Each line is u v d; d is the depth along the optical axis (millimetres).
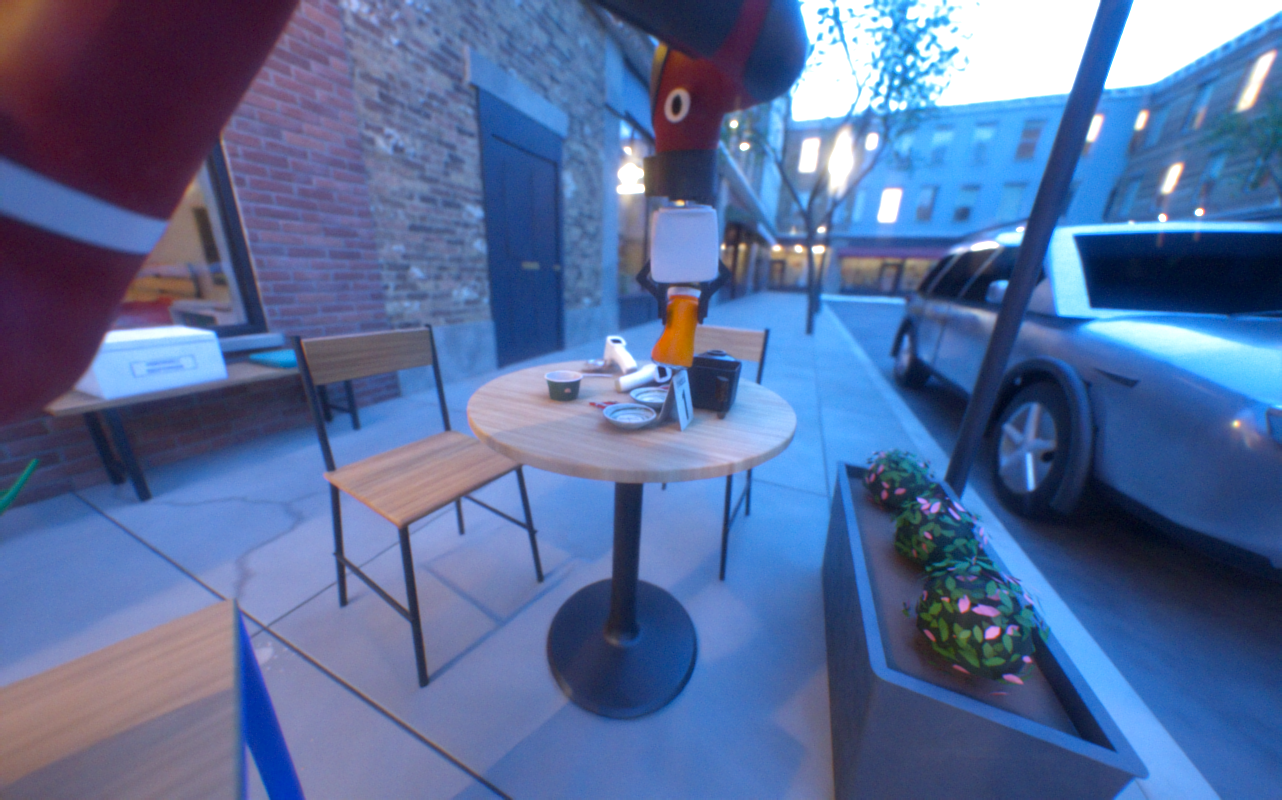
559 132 4149
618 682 944
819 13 4158
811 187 26170
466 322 3444
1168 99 18389
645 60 5532
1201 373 1270
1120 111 19902
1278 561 1069
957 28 3625
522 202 3822
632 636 1043
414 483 979
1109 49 867
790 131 25823
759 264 25016
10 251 247
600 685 937
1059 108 20720
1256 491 1088
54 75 235
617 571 982
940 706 567
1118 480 1422
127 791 279
